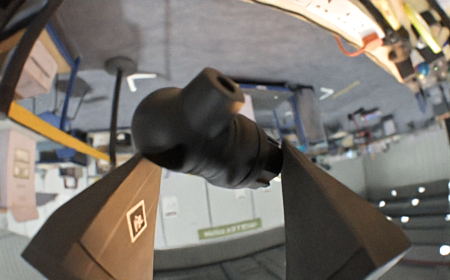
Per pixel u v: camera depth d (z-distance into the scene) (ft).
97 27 2.767
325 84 7.053
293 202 0.241
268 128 14.003
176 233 10.298
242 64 5.462
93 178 8.640
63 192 8.551
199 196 11.317
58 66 2.815
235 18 3.476
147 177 0.243
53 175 8.520
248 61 5.315
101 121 8.093
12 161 1.366
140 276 0.189
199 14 3.247
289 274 0.216
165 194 10.751
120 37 3.359
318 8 0.678
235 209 11.738
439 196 25.218
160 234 9.997
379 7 0.581
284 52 4.873
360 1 0.573
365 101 9.249
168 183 10.976
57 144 2.631
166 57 4.603
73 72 3.219
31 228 6.633
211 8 3.110
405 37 0.630
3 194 1.074
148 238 0.234
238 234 11.344
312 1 0.636
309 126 6.690
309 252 0.175
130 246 0.179
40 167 7.314
